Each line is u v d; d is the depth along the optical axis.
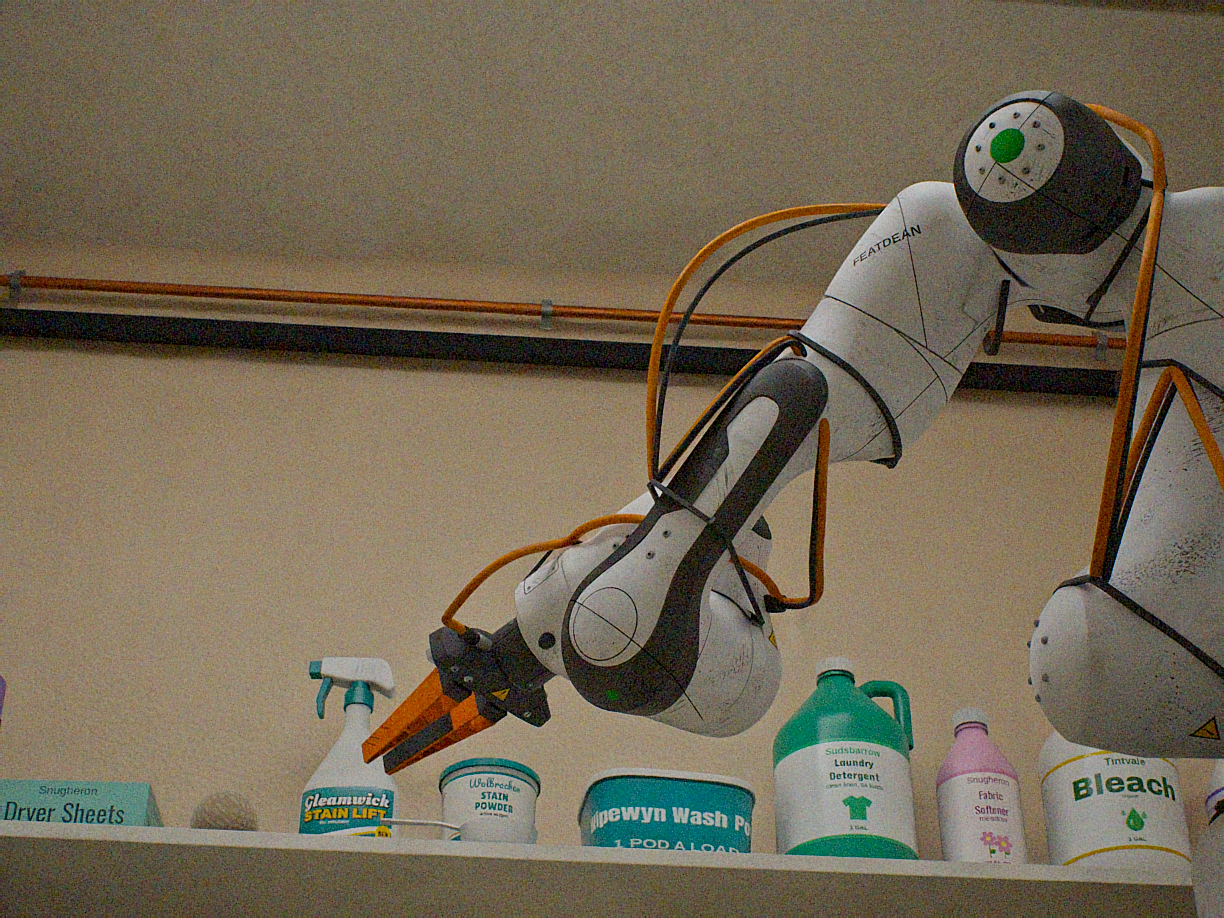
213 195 2.663
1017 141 1.245
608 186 2.643
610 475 2.578
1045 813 2.214
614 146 2.584
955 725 2.259
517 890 2.059
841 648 2.454
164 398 2.597
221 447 2.559
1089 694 1.130
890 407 1.342
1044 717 2.419
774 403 1.323
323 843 1.995
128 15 2.415
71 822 2.049
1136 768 2.163
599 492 2.562
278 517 2.503
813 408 1.316
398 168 2.620
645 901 2.078
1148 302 1.126
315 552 2.478
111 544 2.462
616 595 1.308
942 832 2.181
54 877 2.049
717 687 1.342
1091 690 1.129
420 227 2.709
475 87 2.505
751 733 2.377
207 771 2.296
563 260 2.759
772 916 2.105
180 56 2.467
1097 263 1.267
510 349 2.630
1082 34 2.424
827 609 2.485
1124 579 1.147
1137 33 2.421
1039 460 2.644
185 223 2.707
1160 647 1.122
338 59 2.469
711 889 2.053
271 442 2.569
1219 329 1.192
